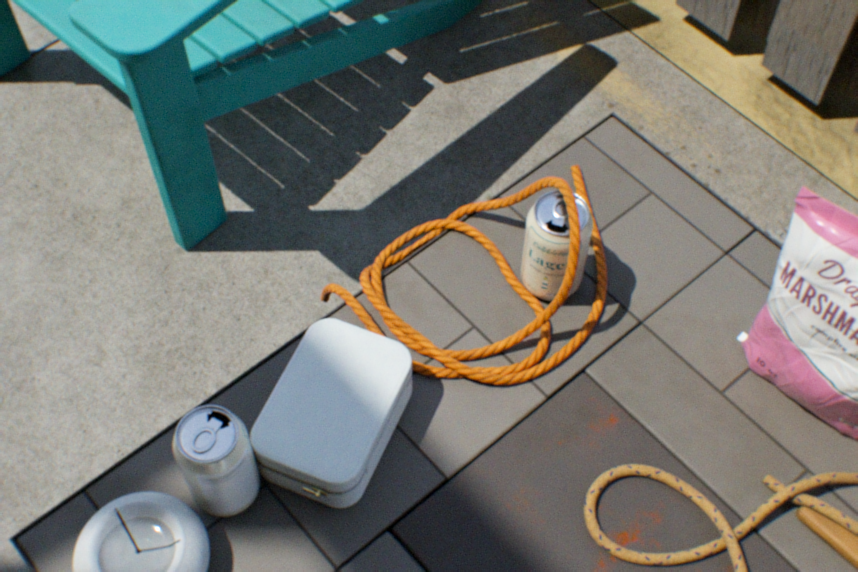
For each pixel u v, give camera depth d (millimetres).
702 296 1194
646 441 1101
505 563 1034
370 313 1183
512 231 1240
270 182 2057
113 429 1788
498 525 1054
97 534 996
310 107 2156
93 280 1941
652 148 1305
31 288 1932
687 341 1164
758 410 1121
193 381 1835
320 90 2180
